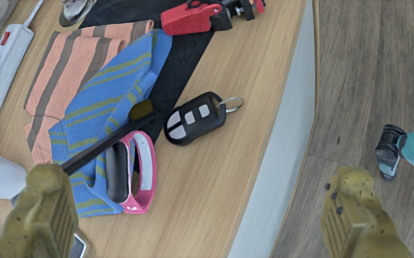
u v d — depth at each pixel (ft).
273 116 0.840
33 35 1.351
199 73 0.927
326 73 2.744
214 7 0.824
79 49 1.107
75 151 0.963
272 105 0.816
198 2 0.842
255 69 0.866
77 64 1.100
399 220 2.104
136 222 0.849
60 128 1.035
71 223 0.379
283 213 2.226
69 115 0.984
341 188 0.364
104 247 0.860
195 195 0.814
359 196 0.350
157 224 0.825
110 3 1.195
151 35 0.923
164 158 0.880
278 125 1.017
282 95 0.890
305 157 2.557
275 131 0.993
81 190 0.884
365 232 0.286
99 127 0.944
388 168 1.777
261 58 0.870
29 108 1.132
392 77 2.484
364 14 2.765
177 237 0.794
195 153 0.852
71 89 1.068
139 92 0.798
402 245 0.248
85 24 1.211
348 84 2.634
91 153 0.615
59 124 1.038
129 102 0.781
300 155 2.157
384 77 2.516
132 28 1.054
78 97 0.974
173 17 0.847
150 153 0.870
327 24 2.886
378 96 2.493
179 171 0.852
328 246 0.362
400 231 2.070
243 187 0.776
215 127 0.816
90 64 1.071
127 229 0.852
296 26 0.871
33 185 0.342
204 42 0.953
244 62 0.885
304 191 2.505
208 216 0.784
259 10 0.869
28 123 1.148
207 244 0.761
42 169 0.352
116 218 0.876
